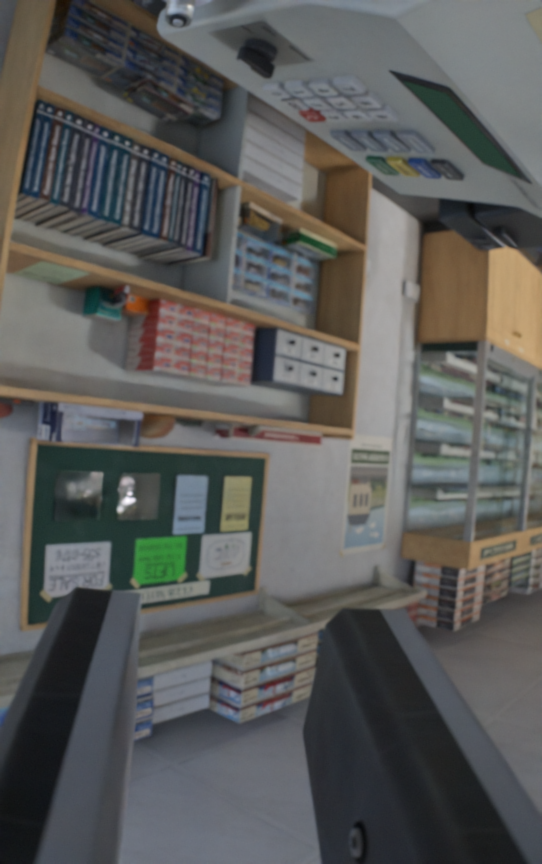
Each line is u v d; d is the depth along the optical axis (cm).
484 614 410.8
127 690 5.4
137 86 182.5
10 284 170.8
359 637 6.1
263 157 221.3
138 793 166.0
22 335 174.8
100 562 198.5
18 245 147.5
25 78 149.1
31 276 172.3
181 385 221.9
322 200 279.0
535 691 266.8
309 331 236.9
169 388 217.8
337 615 6.8
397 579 349.5
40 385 180.2
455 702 5.1
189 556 228.0
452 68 34.6
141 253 200.5
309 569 285.9
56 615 6.0
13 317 172.3
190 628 227.9
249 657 211.5
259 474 254.9
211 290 209.2
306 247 249.0
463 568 323.1
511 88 36.2
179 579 224.5
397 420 339.6
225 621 241.5
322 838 5.7
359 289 264.6
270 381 226.6
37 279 175.7
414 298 343.1
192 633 222.0
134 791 166.8
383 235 322.0
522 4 28.8
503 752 205.2
